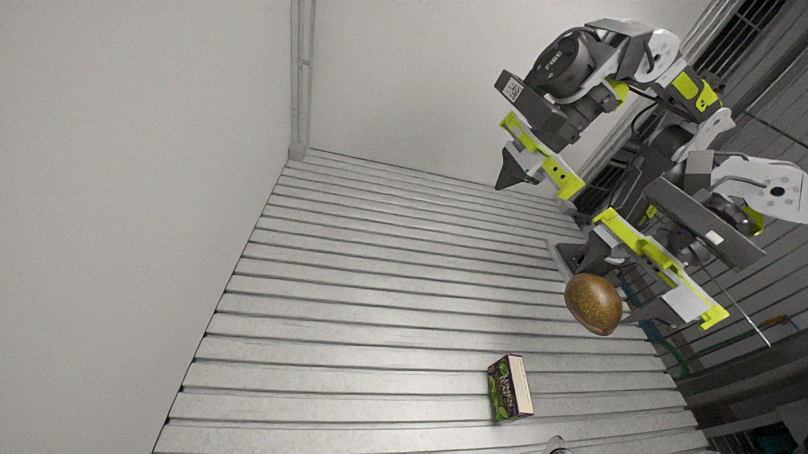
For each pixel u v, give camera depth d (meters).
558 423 0.445
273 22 0.455
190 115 0.281
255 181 0.514
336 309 0.482
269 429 0.342
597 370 0.539
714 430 1.088
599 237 0.389
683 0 0.563
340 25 0.586
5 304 0.134
